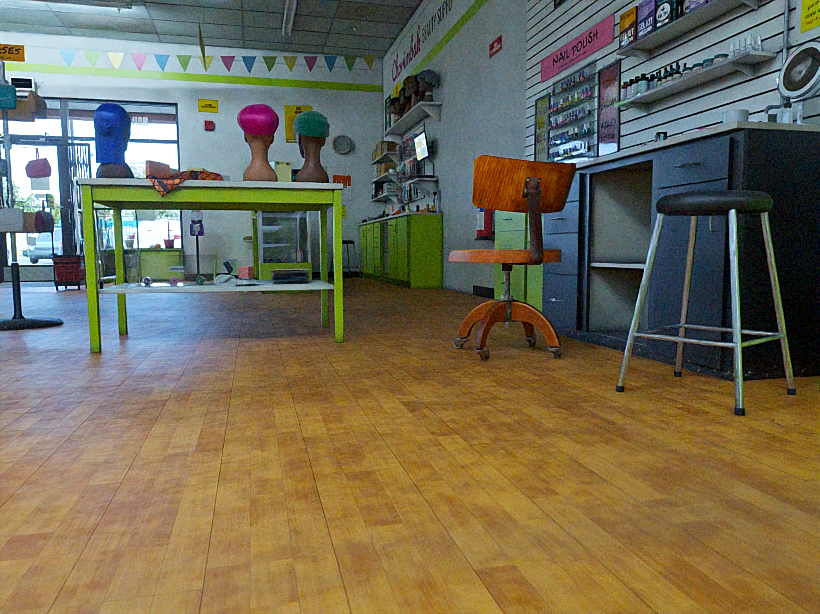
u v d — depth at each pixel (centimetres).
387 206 1032.2
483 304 283.1
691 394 200.8
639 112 360.4
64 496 119.9
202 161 979.0
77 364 259.1
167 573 91.1
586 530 104.4
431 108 730.5
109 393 206.2
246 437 157.1
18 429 165.1
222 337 337.1
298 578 89.6
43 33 907.5
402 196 880.3
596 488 122.6
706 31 306.7
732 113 233.2
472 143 631.2
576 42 425.8
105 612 81.4
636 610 81.2
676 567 92.1
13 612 81.5
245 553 97.0
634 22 341.0
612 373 235.1
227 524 107.3
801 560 94.0
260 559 95.1
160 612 81.3
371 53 1008.8
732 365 219.5
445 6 703.6
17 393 206.8
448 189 711.9
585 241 313.8
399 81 925.3
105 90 936.2
